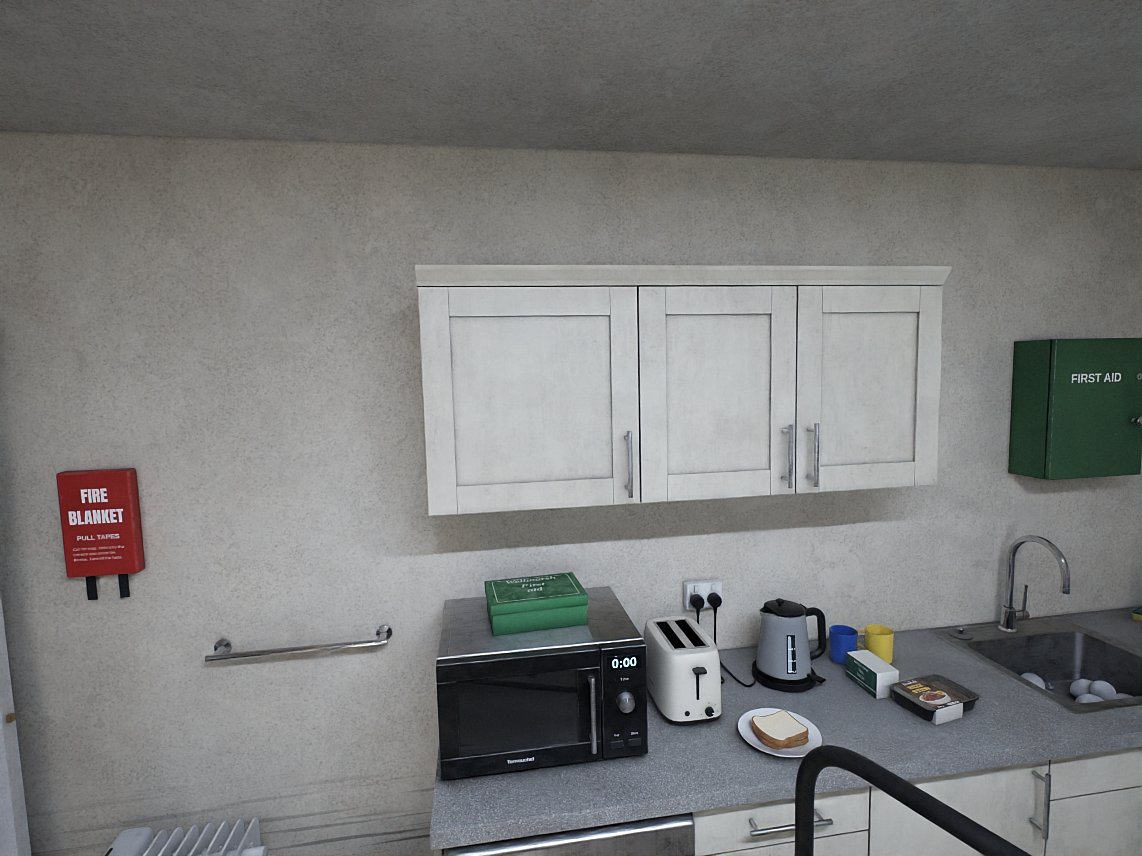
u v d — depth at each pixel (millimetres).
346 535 1726
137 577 1647
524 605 1446
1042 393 1923
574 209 1747
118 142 1547
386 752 1801
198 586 1674
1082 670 1996
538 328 1439
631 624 1486
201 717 1706
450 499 1434
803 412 1560
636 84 1346
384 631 1752
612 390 1474
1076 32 1177
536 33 1133
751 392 1541
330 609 1737
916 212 1921
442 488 1429
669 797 1280
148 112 1424
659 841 1281
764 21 1113
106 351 1585
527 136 1626
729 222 1825
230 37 1121
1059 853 1508
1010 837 1479
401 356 1706
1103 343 1899
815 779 933
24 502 1586
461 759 1334
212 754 1720
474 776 1362
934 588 2056
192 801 1723
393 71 1261
